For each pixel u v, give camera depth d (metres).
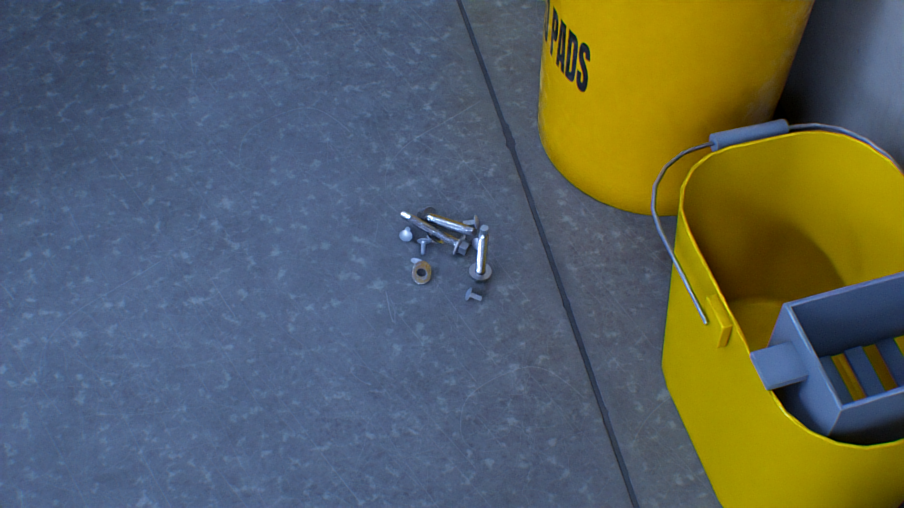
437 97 1.826
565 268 1.656
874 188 1.455
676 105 1.546
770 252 1.575
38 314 1.580
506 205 1.714
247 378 1.540
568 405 1.535
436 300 1.619
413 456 1.487
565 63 1.605
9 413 1.494
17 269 1.620
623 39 1.494
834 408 1.198
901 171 1.441
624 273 1.655
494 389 1.545
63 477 1.448
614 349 1.585
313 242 1.665
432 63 1.866
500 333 1.593
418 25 1.912
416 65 1.862
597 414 1.529
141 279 1.619
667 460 1.495
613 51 1.517
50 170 1.720
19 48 1.859
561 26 1.576
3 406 1.499
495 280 1.640
